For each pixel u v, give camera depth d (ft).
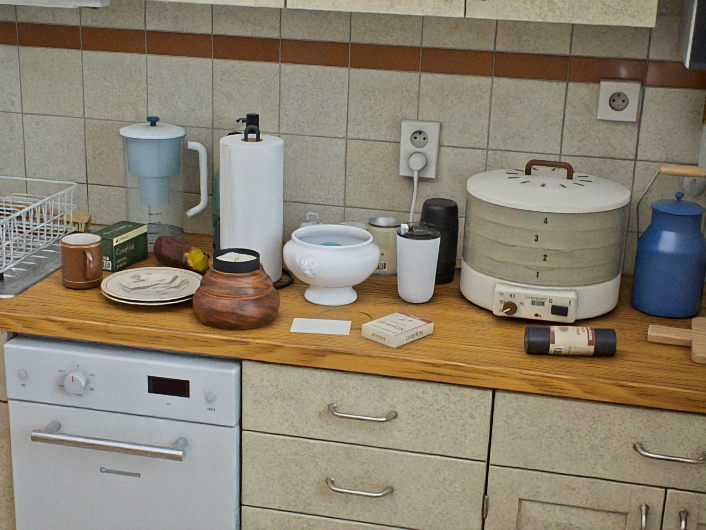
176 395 6.446
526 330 6.184
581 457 6.115
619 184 7.013
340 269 6.611
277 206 7.024
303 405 6.385
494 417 6.157
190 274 7.044
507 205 6.548
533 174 6.950
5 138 8.377
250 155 6.821
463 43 7.449
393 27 7.516
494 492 6.291
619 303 7.076
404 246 6.799
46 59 8.118
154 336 6.364
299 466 6.509
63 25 8.016
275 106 7.855
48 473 6.816
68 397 6.608
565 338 6.110
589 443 6.081
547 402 6.062
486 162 7.661
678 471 6.019
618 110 7.287
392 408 6.271
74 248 6.855
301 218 8.064
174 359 6.461
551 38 7.320
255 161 6.836
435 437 6.267
